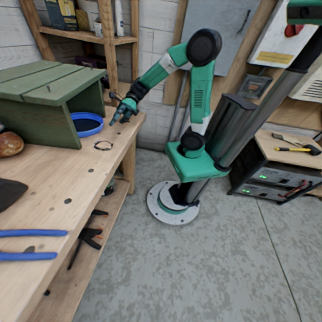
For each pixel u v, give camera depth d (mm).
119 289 897
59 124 445
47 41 779
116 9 847
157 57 1123
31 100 354
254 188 1365
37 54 791
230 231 1236
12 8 647
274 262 1108
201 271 1009
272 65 960
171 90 1273
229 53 934
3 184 313
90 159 501
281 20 814
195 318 851
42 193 390
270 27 839
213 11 815
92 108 681
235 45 902
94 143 566
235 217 1337
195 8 817
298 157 1102
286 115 1275
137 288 909
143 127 1650
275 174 1182
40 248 303
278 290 991
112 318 815
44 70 495
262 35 893
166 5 918
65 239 319
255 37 945
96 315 816
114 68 795
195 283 959
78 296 695
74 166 470
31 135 488
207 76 506
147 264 1001
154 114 1503
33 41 759
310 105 1189
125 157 983
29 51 750
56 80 442
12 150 441
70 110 697
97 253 821
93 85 599
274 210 1444
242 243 1177
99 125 658
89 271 762
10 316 236
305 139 1332
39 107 404
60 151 513
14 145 437
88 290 881
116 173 1553
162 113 1479
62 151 514
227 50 925
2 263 281
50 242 312
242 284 987
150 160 1761
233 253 1115
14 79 406
